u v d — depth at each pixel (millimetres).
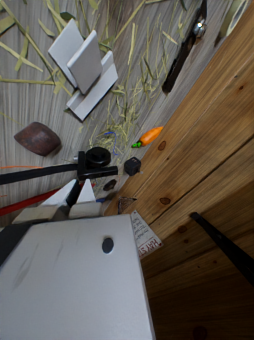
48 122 125
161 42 154
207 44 228
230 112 270
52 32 85
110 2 95
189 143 334
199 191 316
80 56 82
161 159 376
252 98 245
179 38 170
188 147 336
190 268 332
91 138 182
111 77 131
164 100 261
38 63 91
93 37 80
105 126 189
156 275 412
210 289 275
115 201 549
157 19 130
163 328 292
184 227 344
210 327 219
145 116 252
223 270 280
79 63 86
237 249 255
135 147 328
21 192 163
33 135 101
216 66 273
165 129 366
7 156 120
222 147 281
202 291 287
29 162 141
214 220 292
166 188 385
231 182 269
